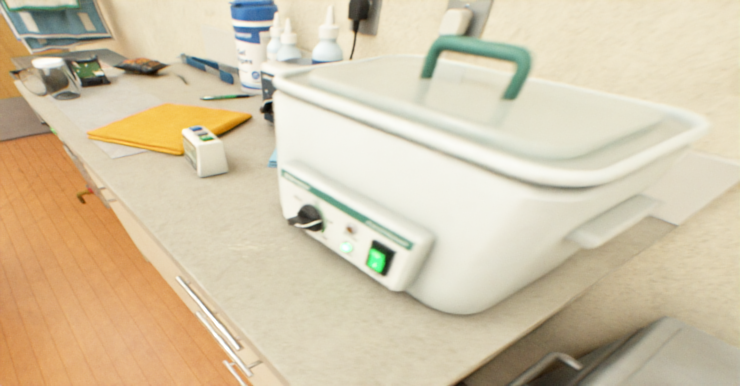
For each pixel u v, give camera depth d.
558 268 0.401
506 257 0.256
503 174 0.217
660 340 0.402
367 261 0.339
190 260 0.406
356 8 0.625
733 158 0.402
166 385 1.202
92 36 1.582
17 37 1.521
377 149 0.277
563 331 0.718
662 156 0.223
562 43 0.462
